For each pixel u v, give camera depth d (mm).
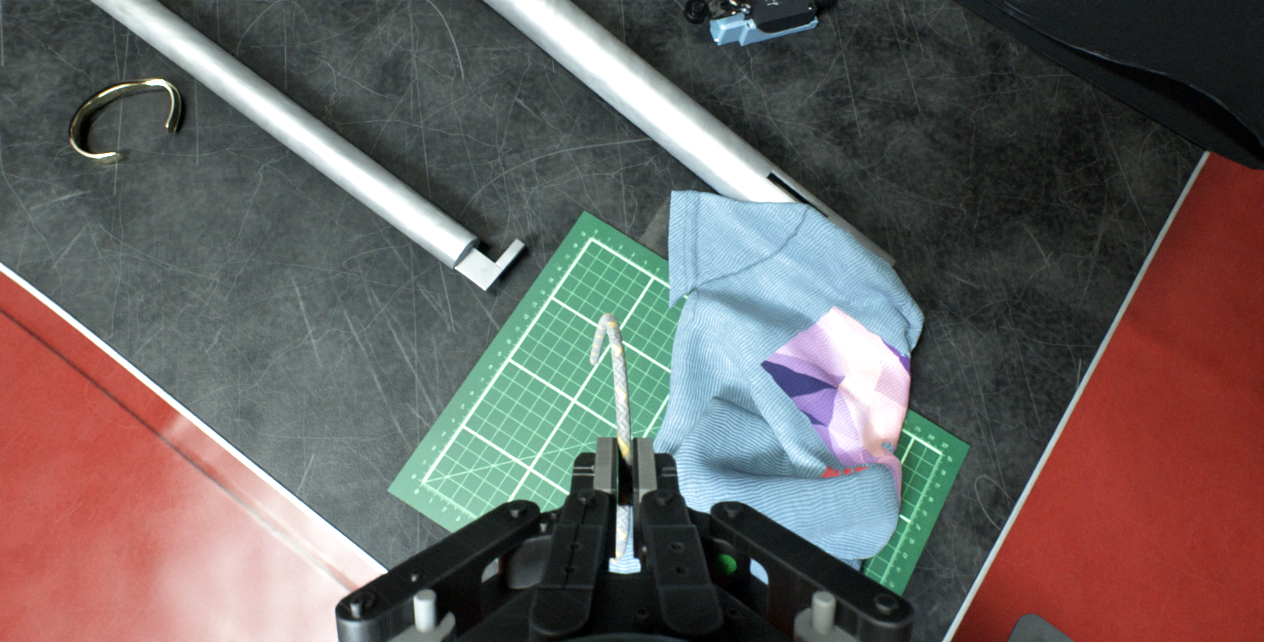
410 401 490
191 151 522
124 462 1030
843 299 513
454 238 493
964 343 539
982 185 576
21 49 531
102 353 1066
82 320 484
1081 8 612
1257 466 1190
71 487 1015
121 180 512
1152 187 591
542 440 489
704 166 528
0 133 513
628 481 249
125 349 482
